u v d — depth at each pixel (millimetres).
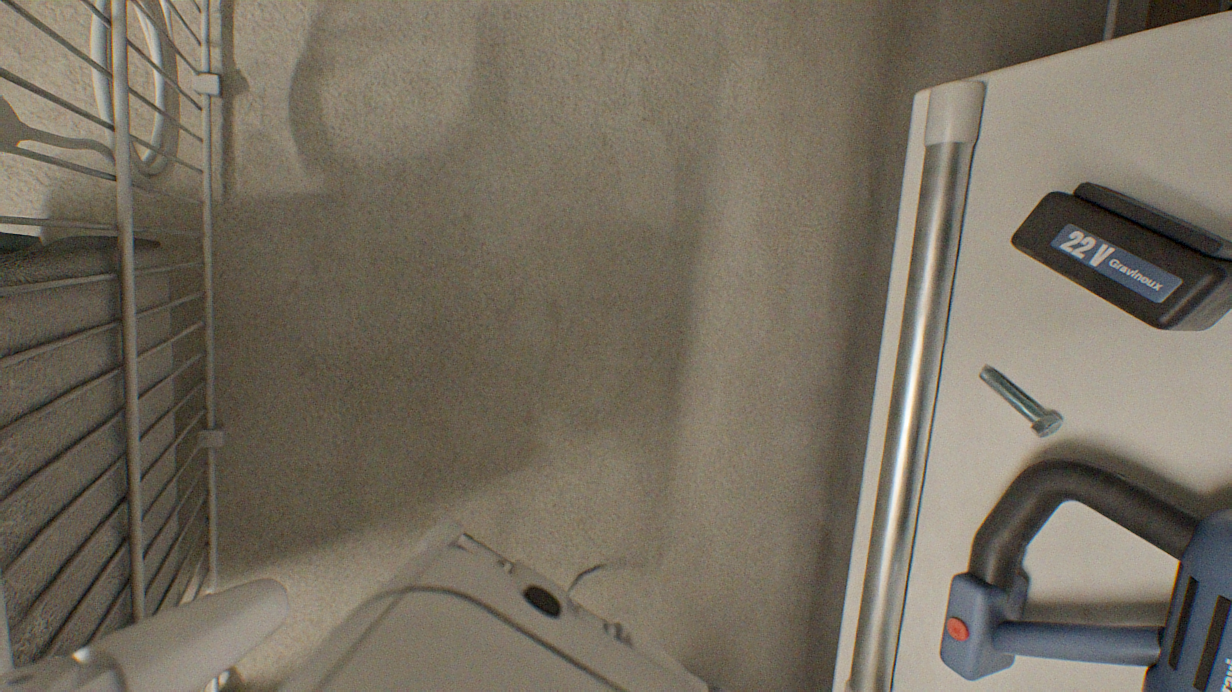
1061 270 358
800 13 704
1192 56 352
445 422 567
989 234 464
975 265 474
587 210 607
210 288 447
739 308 725
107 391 274
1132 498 334
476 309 565
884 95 796
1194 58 351
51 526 217
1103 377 392
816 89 734
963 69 870
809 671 906
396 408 542
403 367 540
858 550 576
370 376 527
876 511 518
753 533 798
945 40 841
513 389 596
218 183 451
